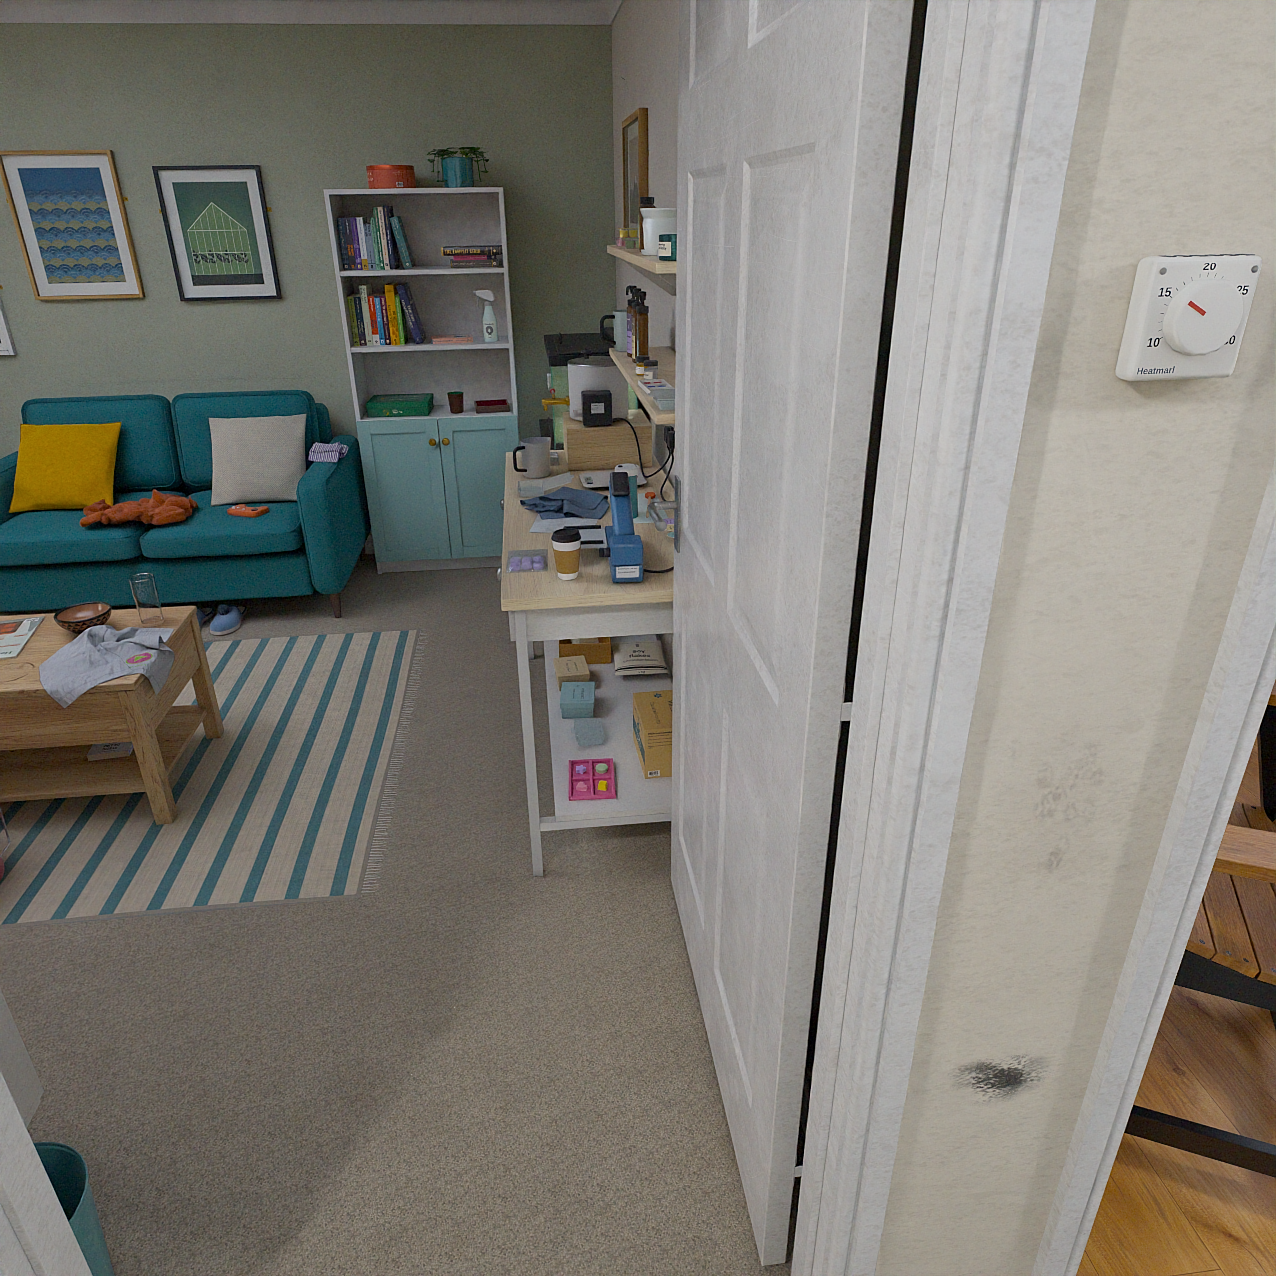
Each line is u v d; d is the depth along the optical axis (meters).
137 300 3.903
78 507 3.693
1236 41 0.601
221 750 2.849
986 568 0.729
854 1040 0.976
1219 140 0.626
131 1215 1.527
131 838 2.451
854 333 0.826
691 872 1.945
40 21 3.451
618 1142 1.634
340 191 3.543
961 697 0.780
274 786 2.665
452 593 4.003
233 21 3.517
